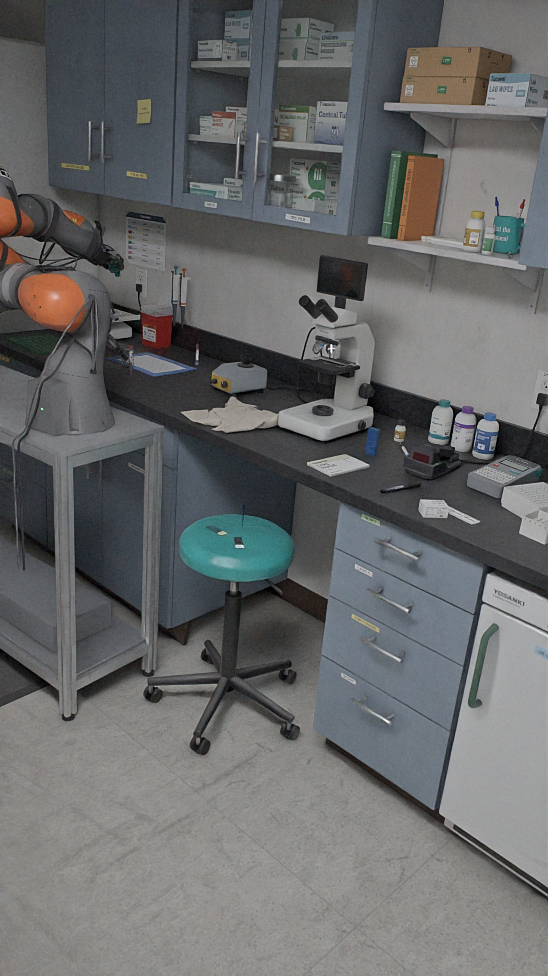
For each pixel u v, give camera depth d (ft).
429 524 6.499
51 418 7.601
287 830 7.362
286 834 7.318
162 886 6.702
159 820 7.349
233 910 6.546
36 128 10.997
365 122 7.447
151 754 8.129
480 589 6.412
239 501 9.789
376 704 7.470
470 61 6.962
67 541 7.705
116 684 9.121
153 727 8.505
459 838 7.439
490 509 6.887
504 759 6.575
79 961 6.037
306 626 10.557
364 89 7.304
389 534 6.904
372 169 7.724
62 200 11.607
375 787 7.956
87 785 7.673
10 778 7.676
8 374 9.456
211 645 9.398
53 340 11.135
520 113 6.616
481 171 7.794
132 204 11.557
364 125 7.451
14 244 11.311
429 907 6.723
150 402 8.905
